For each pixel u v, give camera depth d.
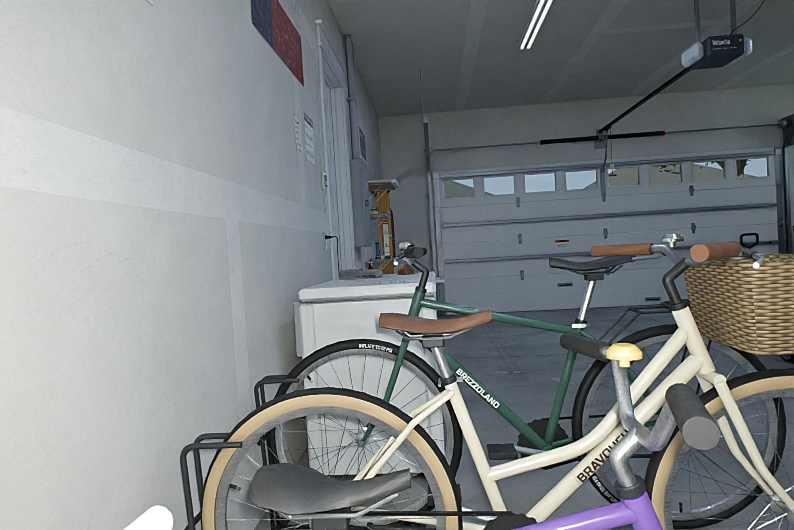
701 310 1.307
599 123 7.609
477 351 4.997
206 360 1.642
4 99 0.915
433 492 1.298
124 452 1.196
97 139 1.165
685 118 7.514
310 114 3.317
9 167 0.917
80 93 1.117
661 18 4.917
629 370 1.737
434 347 1.277
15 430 0.896
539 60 5.850
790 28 5.359
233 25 2.051
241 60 2.118
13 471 0.887
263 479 0.773
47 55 1.026
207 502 1.327
